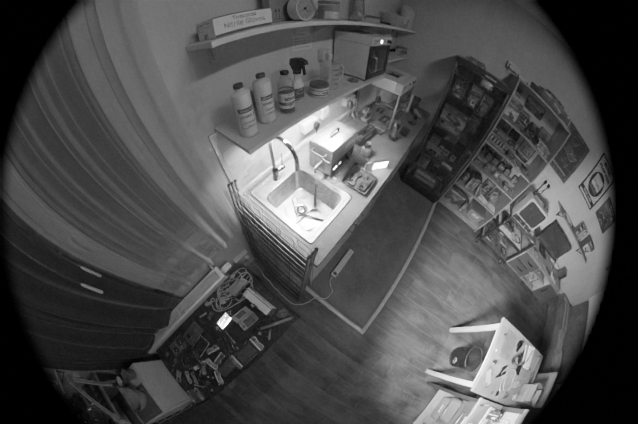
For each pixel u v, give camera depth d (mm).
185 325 1015
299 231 959
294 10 420
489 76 712
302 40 701
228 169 897
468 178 1619
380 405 969
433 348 1207
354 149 1275
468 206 1909
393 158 1234
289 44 674
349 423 890
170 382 749
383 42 762
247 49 557
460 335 1216
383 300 1515
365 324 1415
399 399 975
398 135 1382
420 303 1466
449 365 1066
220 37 330
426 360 1154
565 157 486
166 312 967
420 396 947
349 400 1036
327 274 1669
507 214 1445
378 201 2068
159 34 275
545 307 952
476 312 1306
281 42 637
